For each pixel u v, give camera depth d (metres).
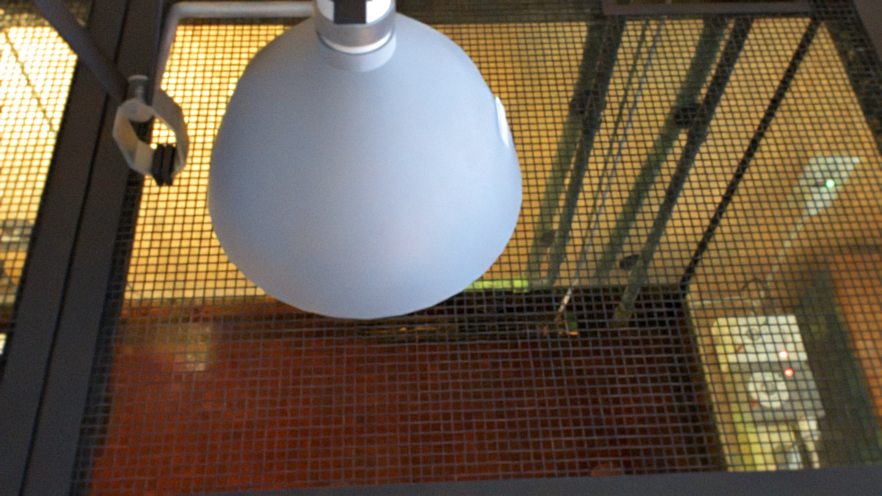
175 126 0.535
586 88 0.870
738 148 1.134
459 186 0.514
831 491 0.489
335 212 0.495
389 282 0.524
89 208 0.582
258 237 0.525
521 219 1.242
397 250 0.512
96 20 0.682
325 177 0.489
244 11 0.469
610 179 0.948
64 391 0.509
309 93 0.486
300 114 0.487
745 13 0.711
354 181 0.488
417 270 0.524
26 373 0.515
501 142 0.552
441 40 0.538
